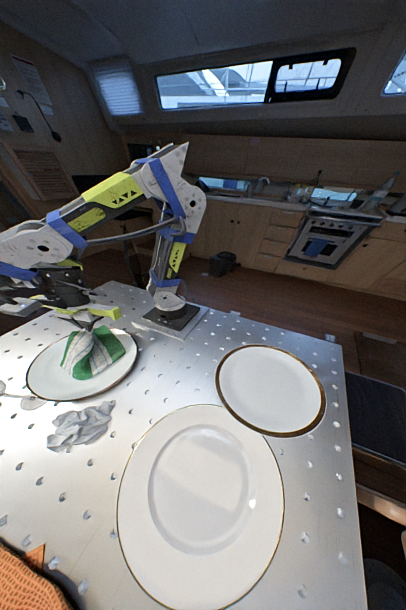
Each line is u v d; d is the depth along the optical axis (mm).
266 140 1541
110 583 211
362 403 640
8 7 1060
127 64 1381
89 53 1366
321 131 1395
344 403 393
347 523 258
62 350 444
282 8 892
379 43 929
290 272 2028
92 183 1901
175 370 431
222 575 212
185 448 309
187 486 273
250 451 307
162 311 485
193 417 342
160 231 325
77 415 332
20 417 336
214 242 2116
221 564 218
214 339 514
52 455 297
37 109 1386
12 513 247
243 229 1852
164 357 457
